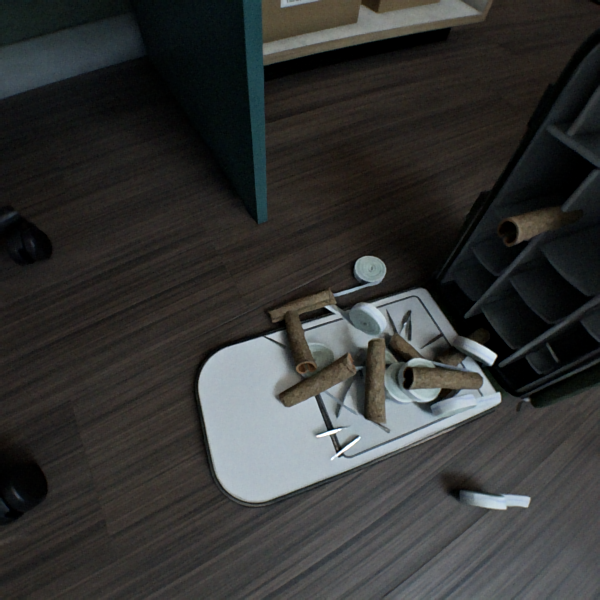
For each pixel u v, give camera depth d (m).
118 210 0.500
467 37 0.838
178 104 0.632
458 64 0.760
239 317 0.425
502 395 0.365
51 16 0.578
